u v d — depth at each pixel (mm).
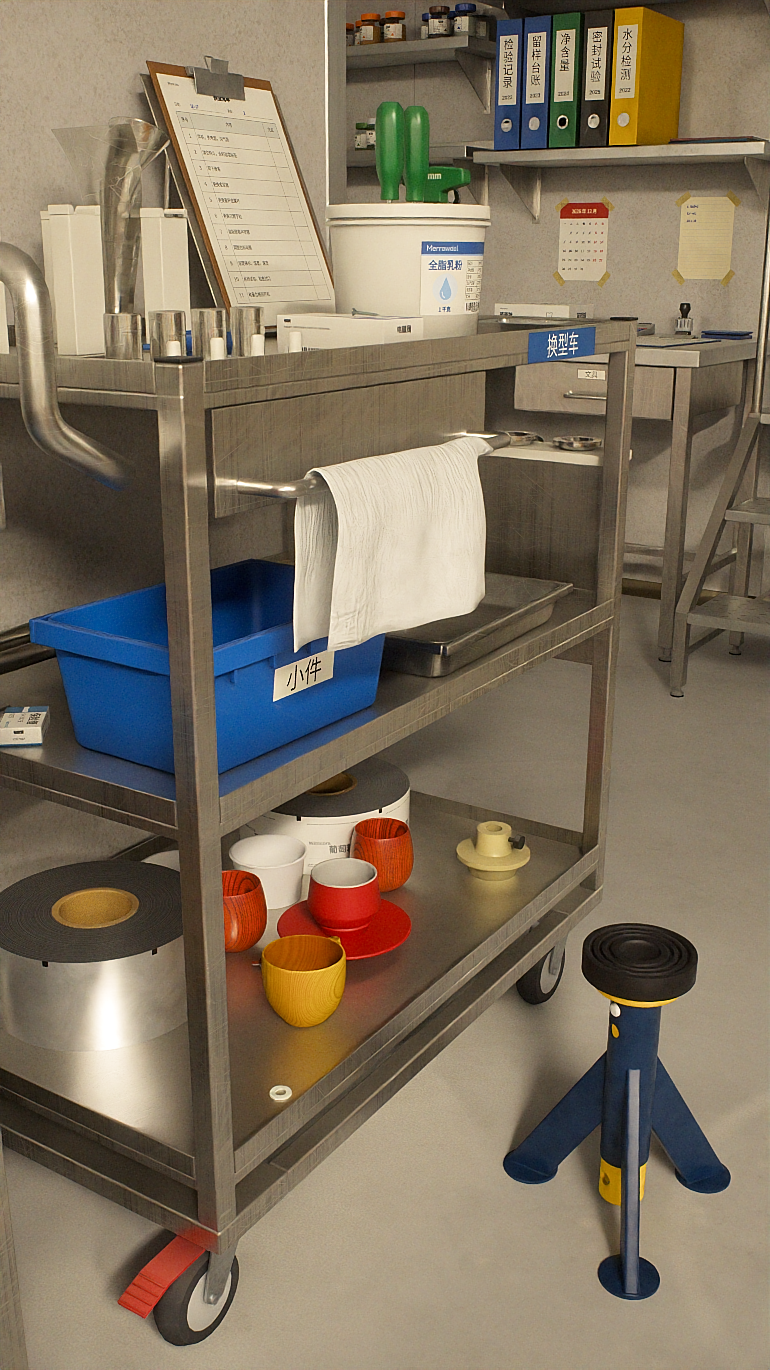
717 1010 1759
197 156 1506
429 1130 1516
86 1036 1309
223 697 1100
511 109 3443
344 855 1688
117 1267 1306
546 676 3149
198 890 1034
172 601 968
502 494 1701
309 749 1192
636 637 3472
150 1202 1177
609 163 3529
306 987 1316
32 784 1112
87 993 1294
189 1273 1176
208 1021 1069
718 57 3401
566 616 1631
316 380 1039
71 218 1178
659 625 3246
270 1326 1234
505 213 3838
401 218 1237
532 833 1809
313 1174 1442
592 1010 1759
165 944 1319
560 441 1650
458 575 1117
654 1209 1389
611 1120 1344
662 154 3280
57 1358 1195
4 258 852
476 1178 1437
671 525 3161
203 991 1062
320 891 1483
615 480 1584
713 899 2063
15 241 1404
